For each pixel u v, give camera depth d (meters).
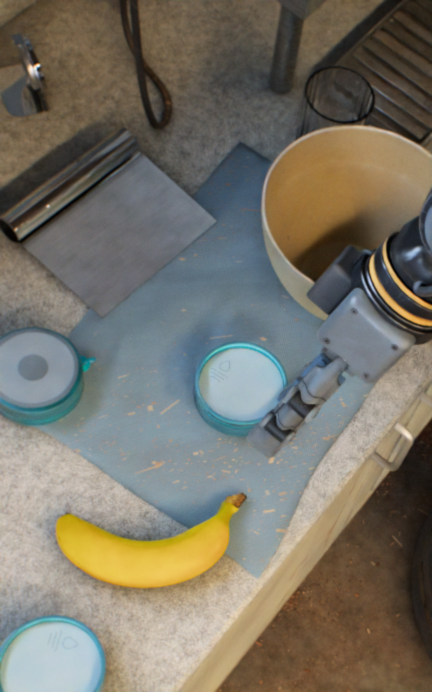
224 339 1.004
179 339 0.994
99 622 0.881
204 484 0.944
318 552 1.549
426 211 0.651
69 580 0.889
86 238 1.006
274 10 1.171
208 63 1.124
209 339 1.000
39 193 0.990
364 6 1.201
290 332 1.021
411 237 0.684
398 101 1.138
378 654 1.802
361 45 1.170
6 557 0.885
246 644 1.494
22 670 0.831
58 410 0.921
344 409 1.001
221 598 0.910
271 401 0.962
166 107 1.082
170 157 1.069
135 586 0.879
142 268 1.011
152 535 0.918
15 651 0.835
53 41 1.093
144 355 0.980
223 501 0.931
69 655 0.842
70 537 0.874
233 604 0.910
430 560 1.707
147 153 1.066
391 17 1.195
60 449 0.930
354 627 1.811
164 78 1.105
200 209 1.049
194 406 0.971
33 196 0.988
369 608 1.829
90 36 1.106
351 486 1.318
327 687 1.762
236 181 1.073
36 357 0.923
